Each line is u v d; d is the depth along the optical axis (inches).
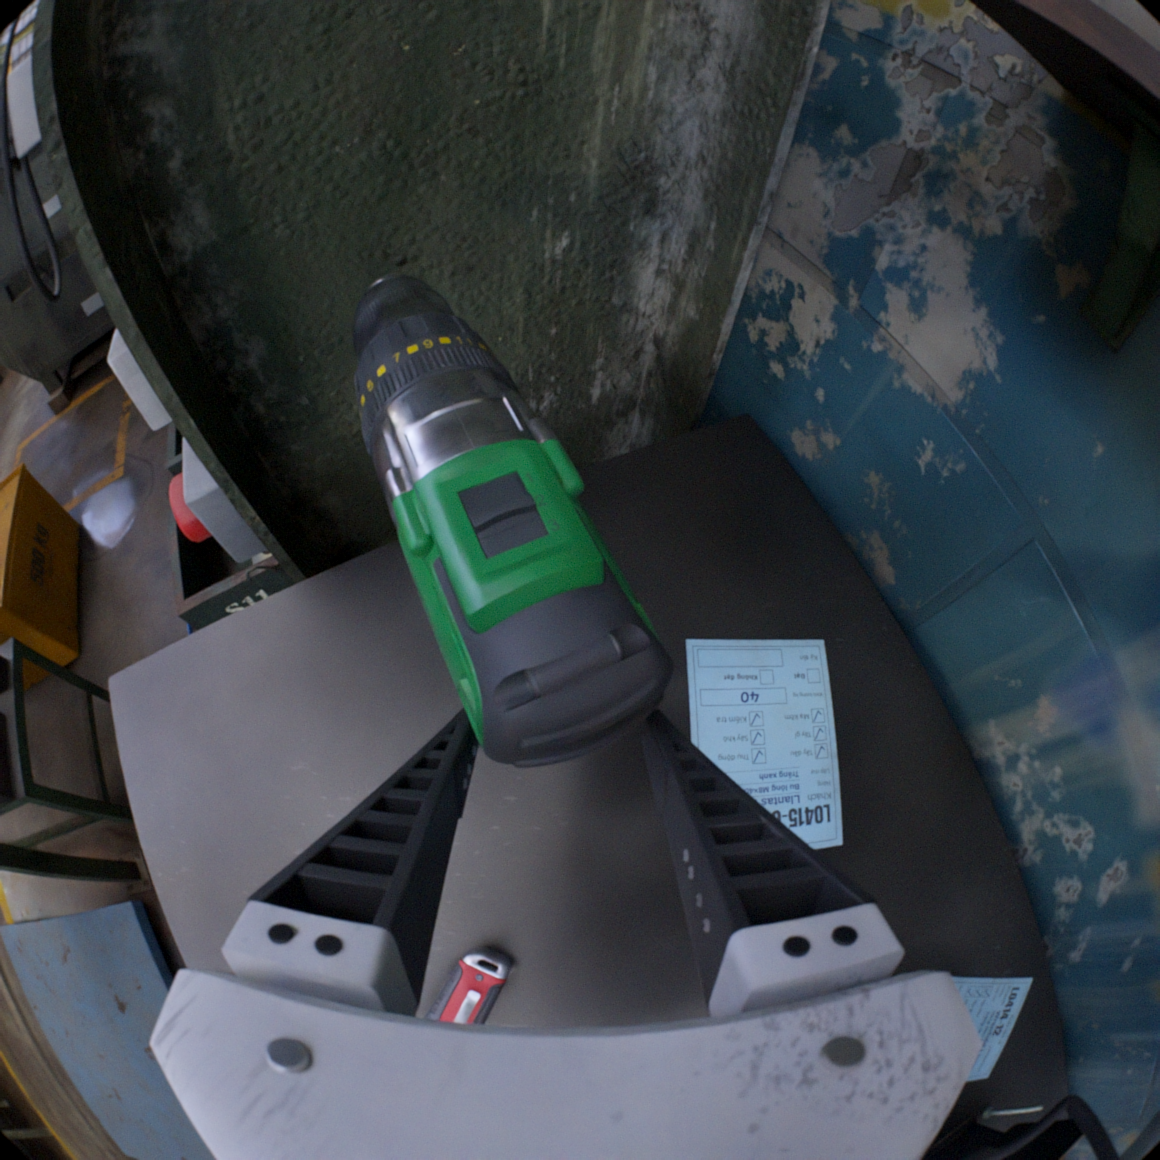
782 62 8.82
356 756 12.56
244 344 13.33
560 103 11.11
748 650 14.52
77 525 49.29
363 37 6.90
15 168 23.40
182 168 7.42
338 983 2.21
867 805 12.83
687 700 13.87
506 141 11.73
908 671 14.60
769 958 2.48
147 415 11.66
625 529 15.89
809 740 13.52
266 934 2.37
